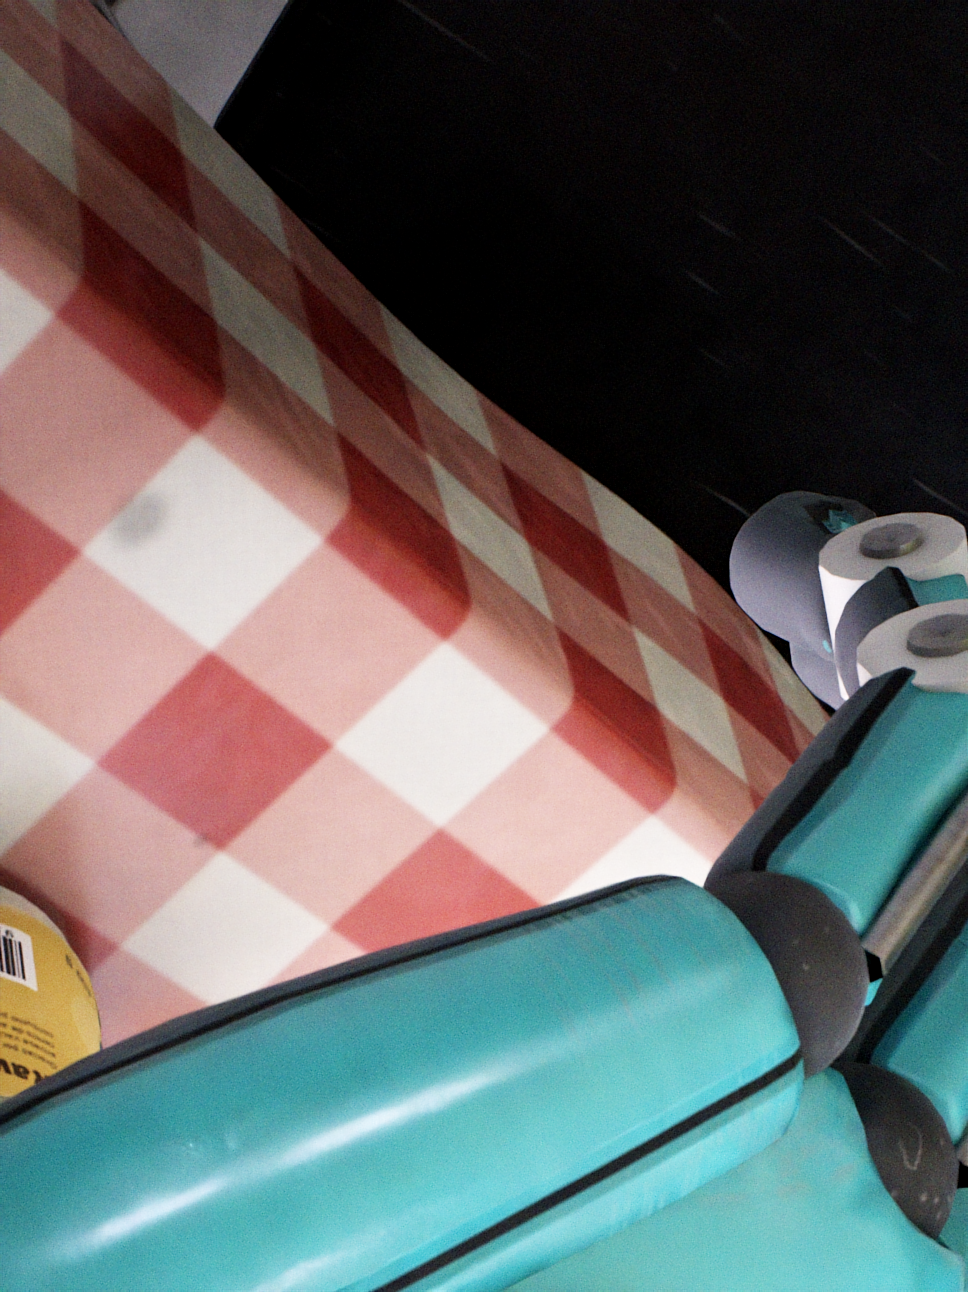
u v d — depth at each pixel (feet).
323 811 1.875
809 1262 0.379
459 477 1.963
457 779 1.881
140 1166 0.331
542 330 2.671
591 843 1.951
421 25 2.430
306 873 1.911
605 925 0.361
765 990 0.362
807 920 0.372
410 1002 0.349
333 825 1.885
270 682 1.787
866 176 2.628
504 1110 0.345
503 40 2.454
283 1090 0.338
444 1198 0.343
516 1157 0.347
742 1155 0.372
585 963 0.356
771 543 0.480
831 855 0.384
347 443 1.778
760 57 2.516
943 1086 0.410
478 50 2.456
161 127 1.868
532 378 2.709
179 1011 1.977
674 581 2.227
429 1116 0.342
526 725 1.861
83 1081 0.341
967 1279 0.443
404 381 2.008
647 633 2.090
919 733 0.408
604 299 2.661
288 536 1.710
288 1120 0.336
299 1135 0.336
